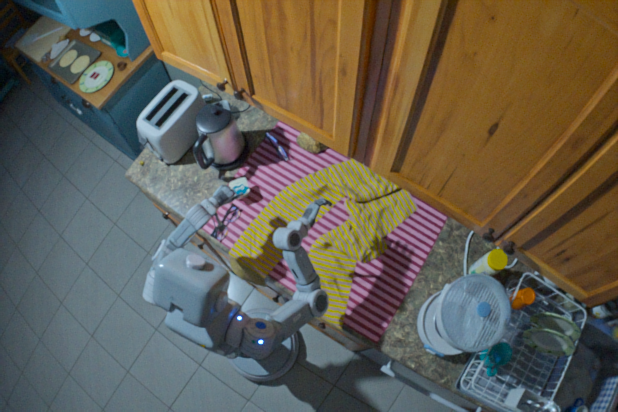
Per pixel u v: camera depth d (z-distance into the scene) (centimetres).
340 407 194.2
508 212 75.3
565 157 53.2
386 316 125.3
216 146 134.3
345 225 137.3
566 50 39.5
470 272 128.2
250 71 92.4
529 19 39.9
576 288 79.4
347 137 90.9
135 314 215.0
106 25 177.8
